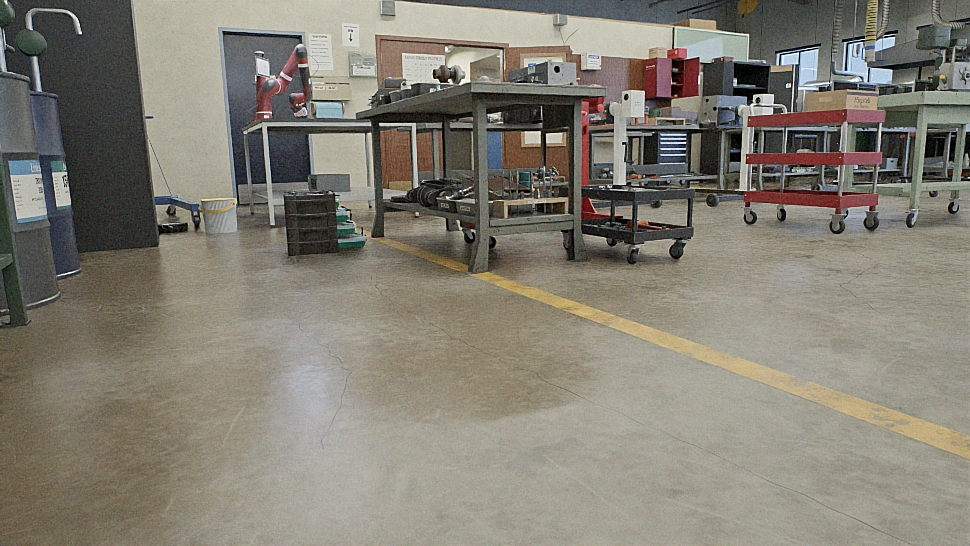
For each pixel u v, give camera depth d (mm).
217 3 7075
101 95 3753
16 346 1837
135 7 6714
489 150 13754
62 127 3687
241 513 940
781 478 1006
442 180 4175
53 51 3605
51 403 1387
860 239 3673
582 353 1673
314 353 1721
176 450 1150
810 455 1079
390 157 8306
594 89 2872
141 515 936
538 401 1352
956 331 1784
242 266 3182
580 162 3020
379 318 2085
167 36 6901
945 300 2153
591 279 2659
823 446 1111
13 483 1033
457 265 3069
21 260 2280
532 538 866
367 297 2406
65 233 2974
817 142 9197
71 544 863
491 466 1072
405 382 1484
